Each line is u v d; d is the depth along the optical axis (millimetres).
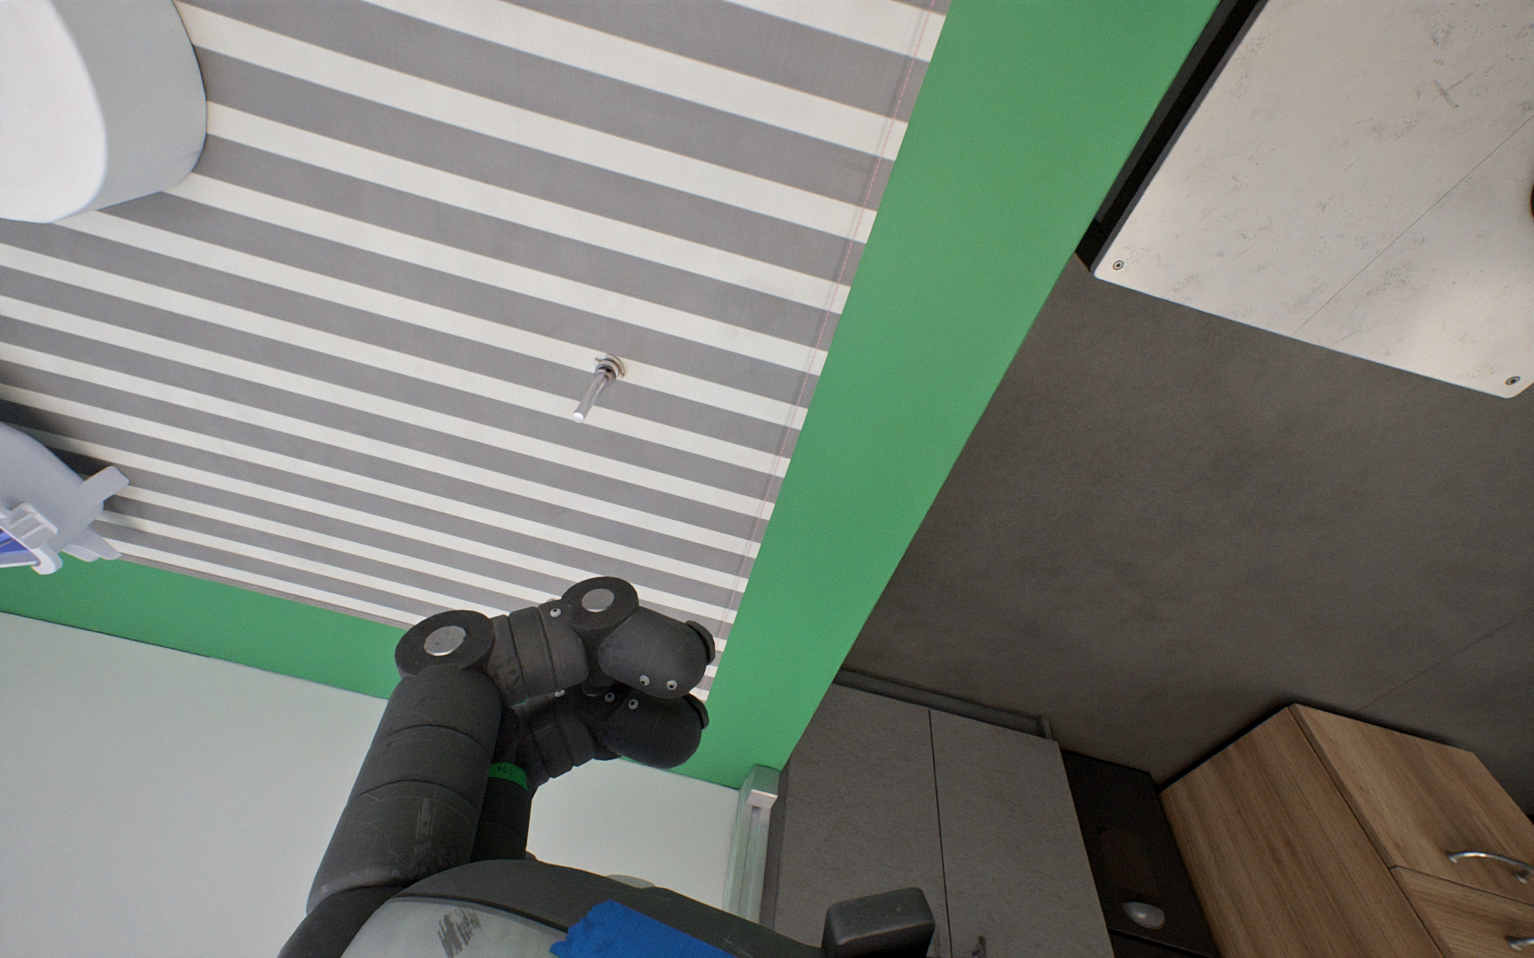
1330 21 576
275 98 305
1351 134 623
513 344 371
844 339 341
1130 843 1643
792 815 1373
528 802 156
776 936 92
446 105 296
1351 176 643
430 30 278
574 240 327
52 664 616
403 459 440
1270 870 1477
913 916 87
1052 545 1369
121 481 488
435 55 284
